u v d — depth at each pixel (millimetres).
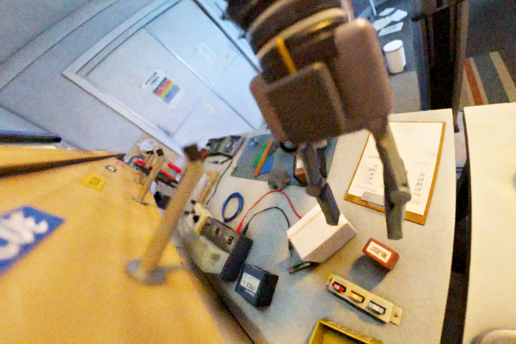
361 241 274
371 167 334
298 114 82
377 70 70
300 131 87
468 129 238
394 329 178
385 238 250
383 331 184
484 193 187
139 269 60
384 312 182
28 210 51
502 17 970
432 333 153
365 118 85
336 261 283
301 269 316
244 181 628
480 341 117
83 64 1173
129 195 165
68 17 1036
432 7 398
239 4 83
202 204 741
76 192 93
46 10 861
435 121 286
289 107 82
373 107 79
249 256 419
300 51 75
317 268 297
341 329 198
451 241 189
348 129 98
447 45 455
